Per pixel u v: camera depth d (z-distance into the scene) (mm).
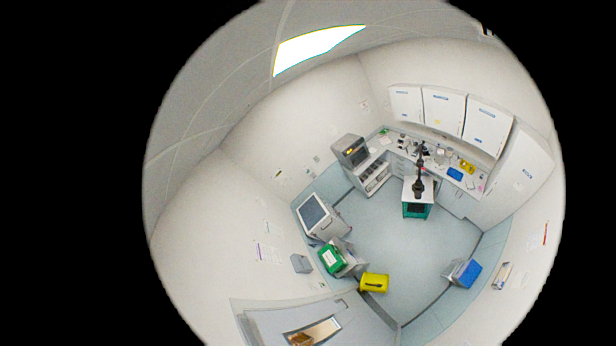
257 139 1299
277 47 196
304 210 2014
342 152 1795
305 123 1626
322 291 995
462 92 689
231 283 324
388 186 2787
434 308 979
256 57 173
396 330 952
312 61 758
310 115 1595
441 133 1502
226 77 135
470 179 1228
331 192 2747
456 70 541
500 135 520
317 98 1486
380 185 2730
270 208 1472
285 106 1291
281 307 487
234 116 654
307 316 568
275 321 348
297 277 910
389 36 480
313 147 1940
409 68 987
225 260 399
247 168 1396
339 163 2420
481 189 1044
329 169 2388
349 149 1813
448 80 742
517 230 400
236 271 424
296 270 957
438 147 1504
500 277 303
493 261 594
